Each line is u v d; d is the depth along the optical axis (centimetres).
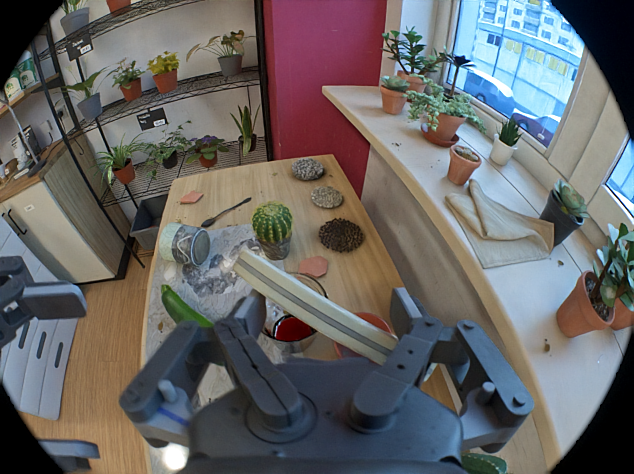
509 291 23.4
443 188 36.2
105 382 86.0
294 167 65.7
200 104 107.2
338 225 52.3
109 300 118.8
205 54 88.8
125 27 63.8
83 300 9.5
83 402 74.8
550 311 20.7
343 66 74.9
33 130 74.0
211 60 91.9
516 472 27.7
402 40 58.3
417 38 53.5
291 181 65.0
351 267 47.1
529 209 33.8
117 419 74.5
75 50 43.3
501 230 28.0
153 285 43.5
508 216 32.0
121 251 131.2
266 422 5.4
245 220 55.5
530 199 35.8
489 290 24.3
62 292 8.2
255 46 92.2
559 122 31.2
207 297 42.4
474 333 8.6
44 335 75.1
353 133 97.6
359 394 5.8
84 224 95.4
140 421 5.3
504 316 21.7
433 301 75.6
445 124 42.5
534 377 16.1
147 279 130.7
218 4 71.7
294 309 12.8
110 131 99.4
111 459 58.8
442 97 42.0
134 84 74.9
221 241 51.2
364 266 47.2
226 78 82.4
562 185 25.0
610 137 18.1
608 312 13.1
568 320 17.2
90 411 72.8
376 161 101.6
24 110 62.6
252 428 5.4
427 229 74.5
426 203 35.5
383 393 5.7
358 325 12.2
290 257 48.7
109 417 73.9
